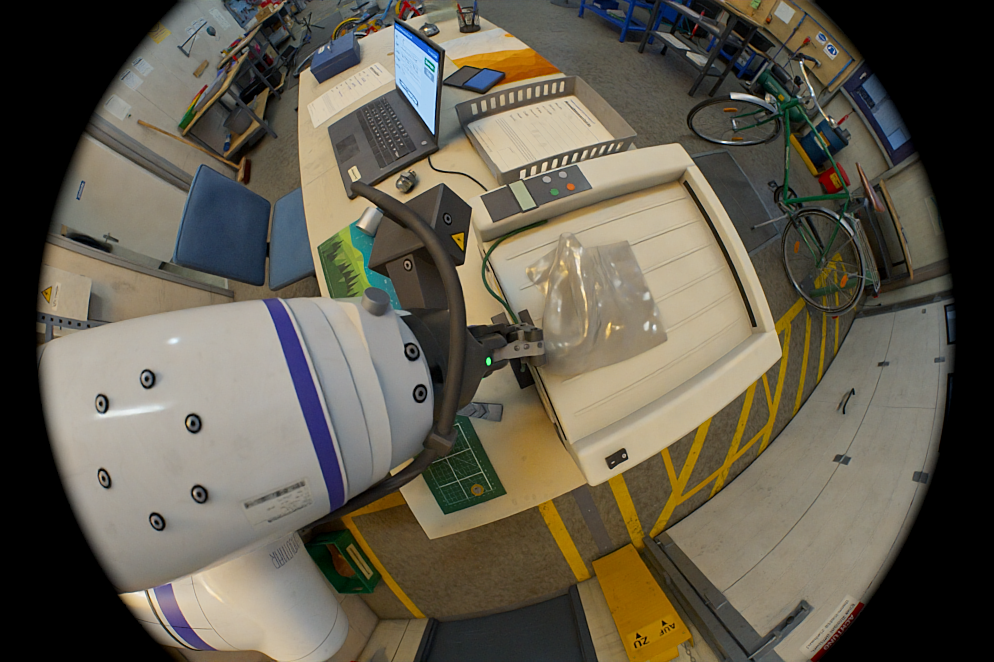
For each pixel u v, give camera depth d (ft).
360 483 0.285
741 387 0.821
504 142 1.656
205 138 3.367
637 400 0.957
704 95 4.405
